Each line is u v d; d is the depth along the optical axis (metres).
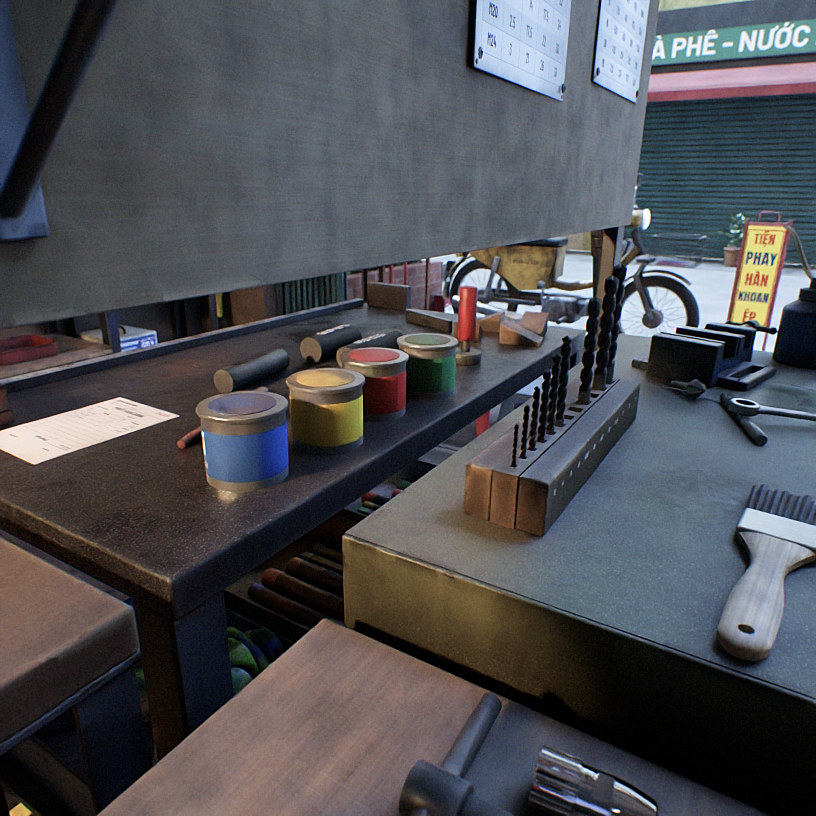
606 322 0.573
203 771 0.302
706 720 0.313
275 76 0.298
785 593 0.360
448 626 0.387
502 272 4.444
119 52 0.232
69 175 0.225
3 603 0.343
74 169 0.226
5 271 0.212
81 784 0.583
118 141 0.238
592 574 0.375
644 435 0.591
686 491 0.481
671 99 9.321
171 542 0.403
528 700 0.370
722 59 9.712
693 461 0.535
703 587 0.364
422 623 0.398
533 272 4.325
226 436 0.456
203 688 0.408
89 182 0.231
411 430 0.596
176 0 0.247
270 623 0.819
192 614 0.387
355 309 1.187
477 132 0.482
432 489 0.479
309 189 0.333
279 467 0.483
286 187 0.318
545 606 0.346
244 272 0.305
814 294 0.809
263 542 0.429
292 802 0.288
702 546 0.407
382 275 3.499
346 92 0.344
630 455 0.546
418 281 4.957
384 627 0.417
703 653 0.312
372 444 0.562
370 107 0.364
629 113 0.838
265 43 0.289
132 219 0.249
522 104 0.543
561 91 0.612
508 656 0.368
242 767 0.305
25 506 0.446
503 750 0.316
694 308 3.915
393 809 0.285
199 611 0.392
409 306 1.188
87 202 0.232
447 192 0.460
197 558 0.386
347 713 0.337
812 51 9.123
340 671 0.366
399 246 0.418
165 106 0.252
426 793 0.269
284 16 0.296
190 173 0.268
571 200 0.701
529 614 0.352
